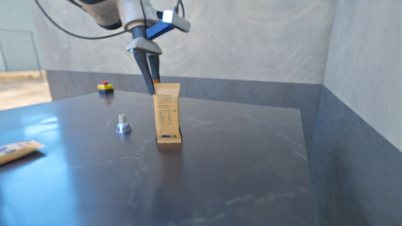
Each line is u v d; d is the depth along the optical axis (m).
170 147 0.527
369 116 0.608
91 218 0.295
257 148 0.524
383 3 0.609
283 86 1.638
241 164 0.446
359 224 0.582
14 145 0.477
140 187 0.365
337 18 1.258
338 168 0.849
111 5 0.481
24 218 0.294
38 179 0.387
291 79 1.600
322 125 1.306
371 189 0.536
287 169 0.427
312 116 1.604
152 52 0.518
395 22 0.521
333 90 1.124
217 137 0.594
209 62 1.861
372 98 0.603
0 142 0.551
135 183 0.377
